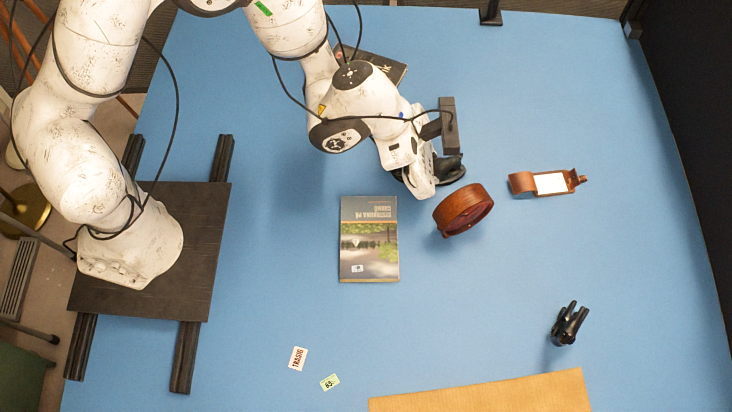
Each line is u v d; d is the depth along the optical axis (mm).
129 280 905
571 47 1246
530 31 1274
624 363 859
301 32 677
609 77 1196
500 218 1008
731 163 886
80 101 584
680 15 1052
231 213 1021
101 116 2147
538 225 999
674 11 1076
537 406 825
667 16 1110
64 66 545
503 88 1176
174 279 914
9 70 2319
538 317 907
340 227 1003
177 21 1313
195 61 1234
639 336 882
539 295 928
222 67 1221
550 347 879
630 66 1216
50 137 599
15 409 1341
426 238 989
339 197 1036
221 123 1135
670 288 926
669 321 894
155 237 864
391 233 978
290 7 643
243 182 1057
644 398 826
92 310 883
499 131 1114
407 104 880
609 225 997
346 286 943
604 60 1225
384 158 891
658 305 910
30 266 1562
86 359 865
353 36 1265
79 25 523
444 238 989
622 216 1006
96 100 591
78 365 838
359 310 920
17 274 1543
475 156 1082
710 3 929
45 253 1821
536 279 944
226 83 1194
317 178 1059
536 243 980
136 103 2178
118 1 524
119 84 604
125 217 766
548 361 867
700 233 983
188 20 1313
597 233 988
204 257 935
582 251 970
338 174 1063
